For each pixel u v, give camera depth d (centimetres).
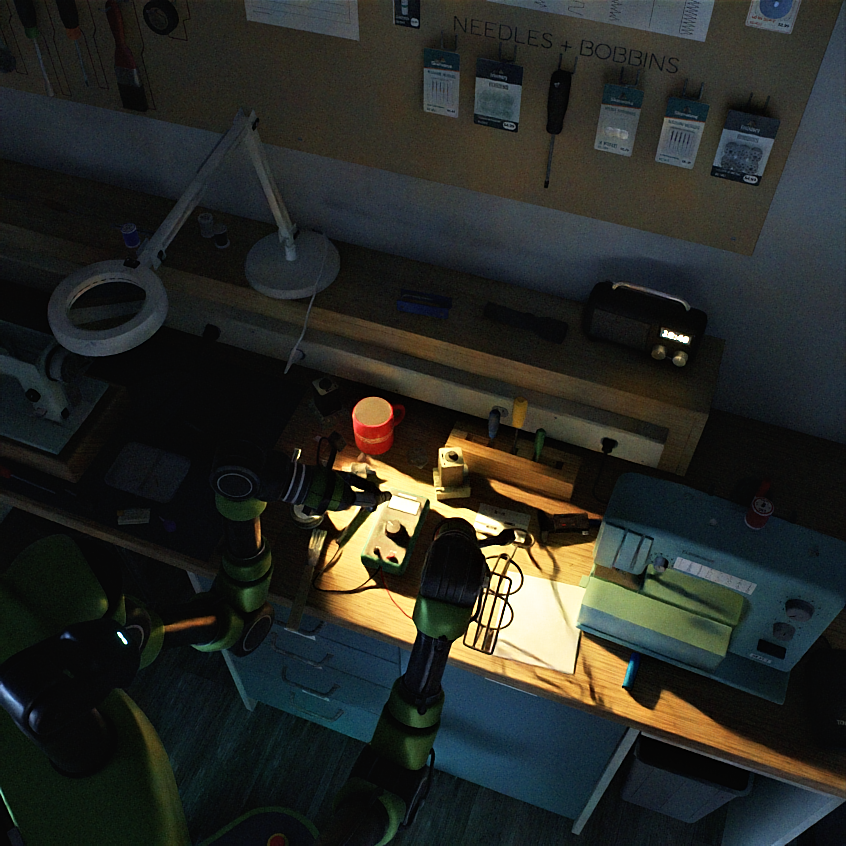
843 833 217.9
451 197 173.4
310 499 128.7
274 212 173.2
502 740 187.1
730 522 138.0
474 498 176.3
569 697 151.6
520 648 157.0
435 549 116.5
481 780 213.1
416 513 169.9
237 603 142.3
